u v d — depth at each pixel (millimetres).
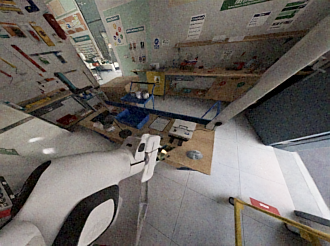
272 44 1364
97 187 124
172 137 696
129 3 1589
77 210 104
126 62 2629
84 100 1936
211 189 1043
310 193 936
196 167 541
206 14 1364
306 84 1062
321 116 905
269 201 925
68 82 579
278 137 1210
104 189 131
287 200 917
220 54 1685
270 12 1159
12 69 1266
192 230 841
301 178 1031
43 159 1579
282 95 1274
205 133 714
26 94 1465
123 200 574
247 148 1346
